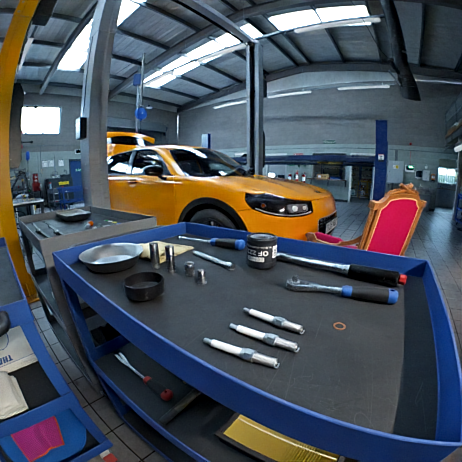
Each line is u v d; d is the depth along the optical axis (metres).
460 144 4.323
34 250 2.822
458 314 1.328
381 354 0.233
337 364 0.228
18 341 0.572
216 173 3.160
